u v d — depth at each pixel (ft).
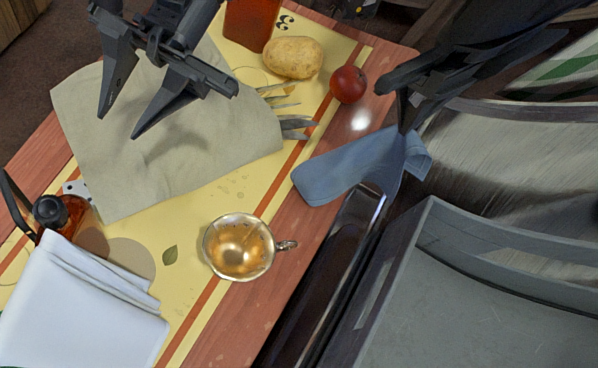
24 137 4.973
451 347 1.688
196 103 1.923
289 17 2.238
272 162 1.964
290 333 2.729
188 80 1.057
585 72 2.076
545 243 1.463
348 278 1.792
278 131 1.883
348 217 3.023
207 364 1.705
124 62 1.185
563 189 1.914
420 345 1.695
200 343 1.730
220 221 1.593
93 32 5.438
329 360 1.603
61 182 1.965
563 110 1.994
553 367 1.669
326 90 2.082
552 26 5.109
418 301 1.751
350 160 1.594
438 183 1.949
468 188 1.936
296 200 1.905
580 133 1.984
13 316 1.078
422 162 1.374
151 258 1.843
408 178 1.961
